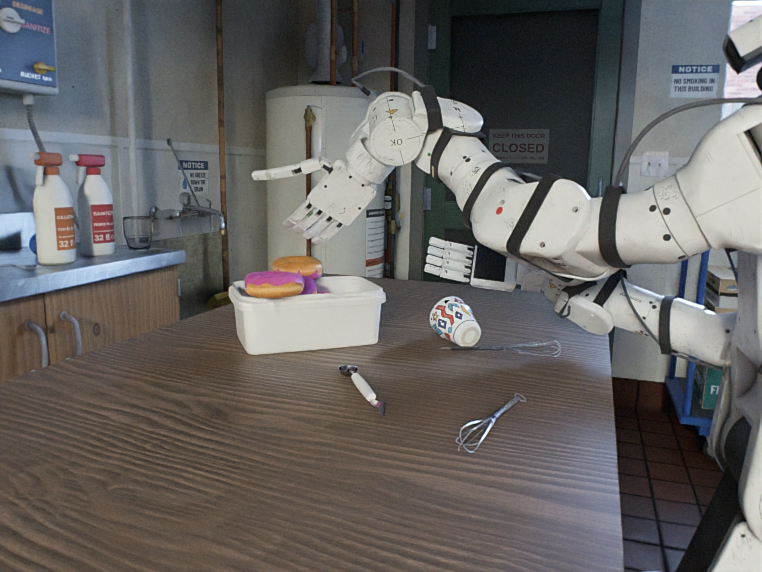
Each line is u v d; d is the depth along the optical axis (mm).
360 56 3097
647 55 2668
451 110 857
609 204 626
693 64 2614
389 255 3158
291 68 3148
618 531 529
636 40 2660
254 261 2950
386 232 3215
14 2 1484
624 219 612
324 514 550
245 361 994
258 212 2950
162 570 464
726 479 859
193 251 2476
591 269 698
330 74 2678
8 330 1197
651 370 2893
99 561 472
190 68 2361
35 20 1548
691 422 2335
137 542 499
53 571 457
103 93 1946
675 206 577
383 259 2971
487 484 610
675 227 579
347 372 915
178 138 2329
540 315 1370
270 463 645
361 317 1082
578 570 475
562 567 479
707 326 926
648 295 1014
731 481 839
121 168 2051
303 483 605
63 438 690
